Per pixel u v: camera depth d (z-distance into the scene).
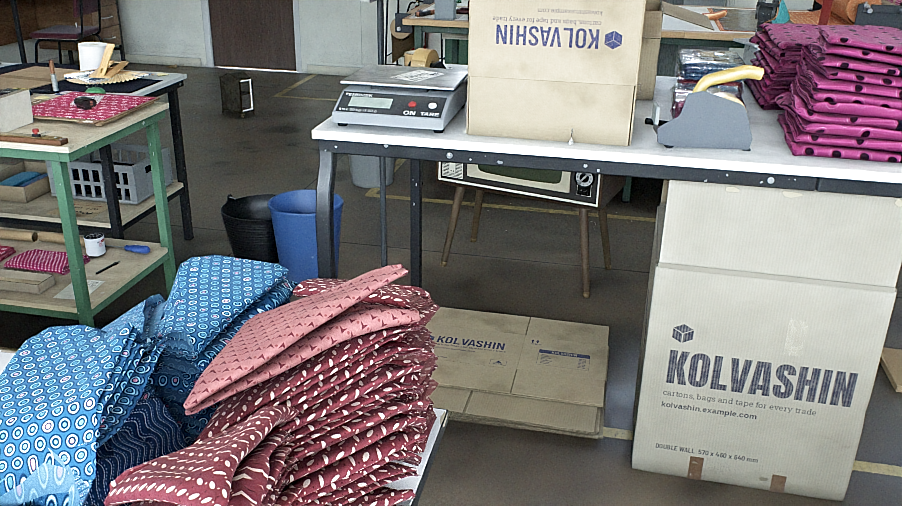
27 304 2.729
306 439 0.790
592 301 3.382
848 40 1.898
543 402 2.646
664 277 2.157
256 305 0.939
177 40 7.555
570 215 4.276
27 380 0.724
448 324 3.087
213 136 5.508
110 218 3.297
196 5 7.392
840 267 2.042
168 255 3.165
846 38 1.902
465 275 3.589
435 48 7.101
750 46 3.756
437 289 3.459
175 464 0.626
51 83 3.401
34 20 7.076
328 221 2.154
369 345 0.817
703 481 2.357
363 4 7.084
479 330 3.049
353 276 3.561
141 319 0.909
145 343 0.787
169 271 3.195
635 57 1.932
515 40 1.973
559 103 2.009
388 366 0.847
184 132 5.585
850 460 2.232
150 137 2.990
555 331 3.054
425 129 2.126
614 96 1.976
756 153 1.978
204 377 0.732
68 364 0.732
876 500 2.296
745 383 2.216
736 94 2.355
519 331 3.047
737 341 2.177
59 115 2.698
